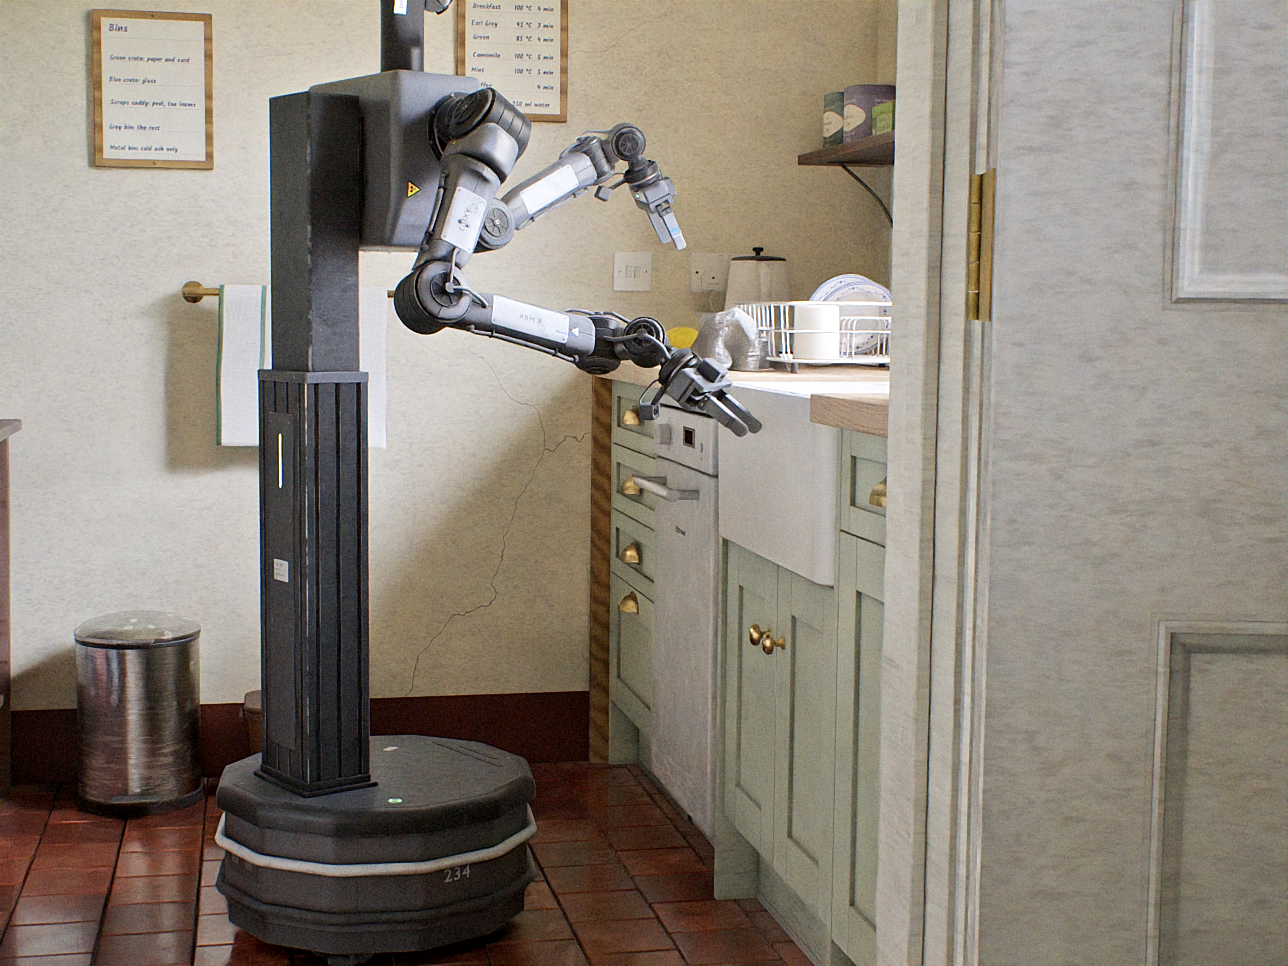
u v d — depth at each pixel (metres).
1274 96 1.177
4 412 3.773
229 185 3.823
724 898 3.150
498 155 2.699
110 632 3.601
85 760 3.649
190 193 3.808
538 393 4.004
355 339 2.830
